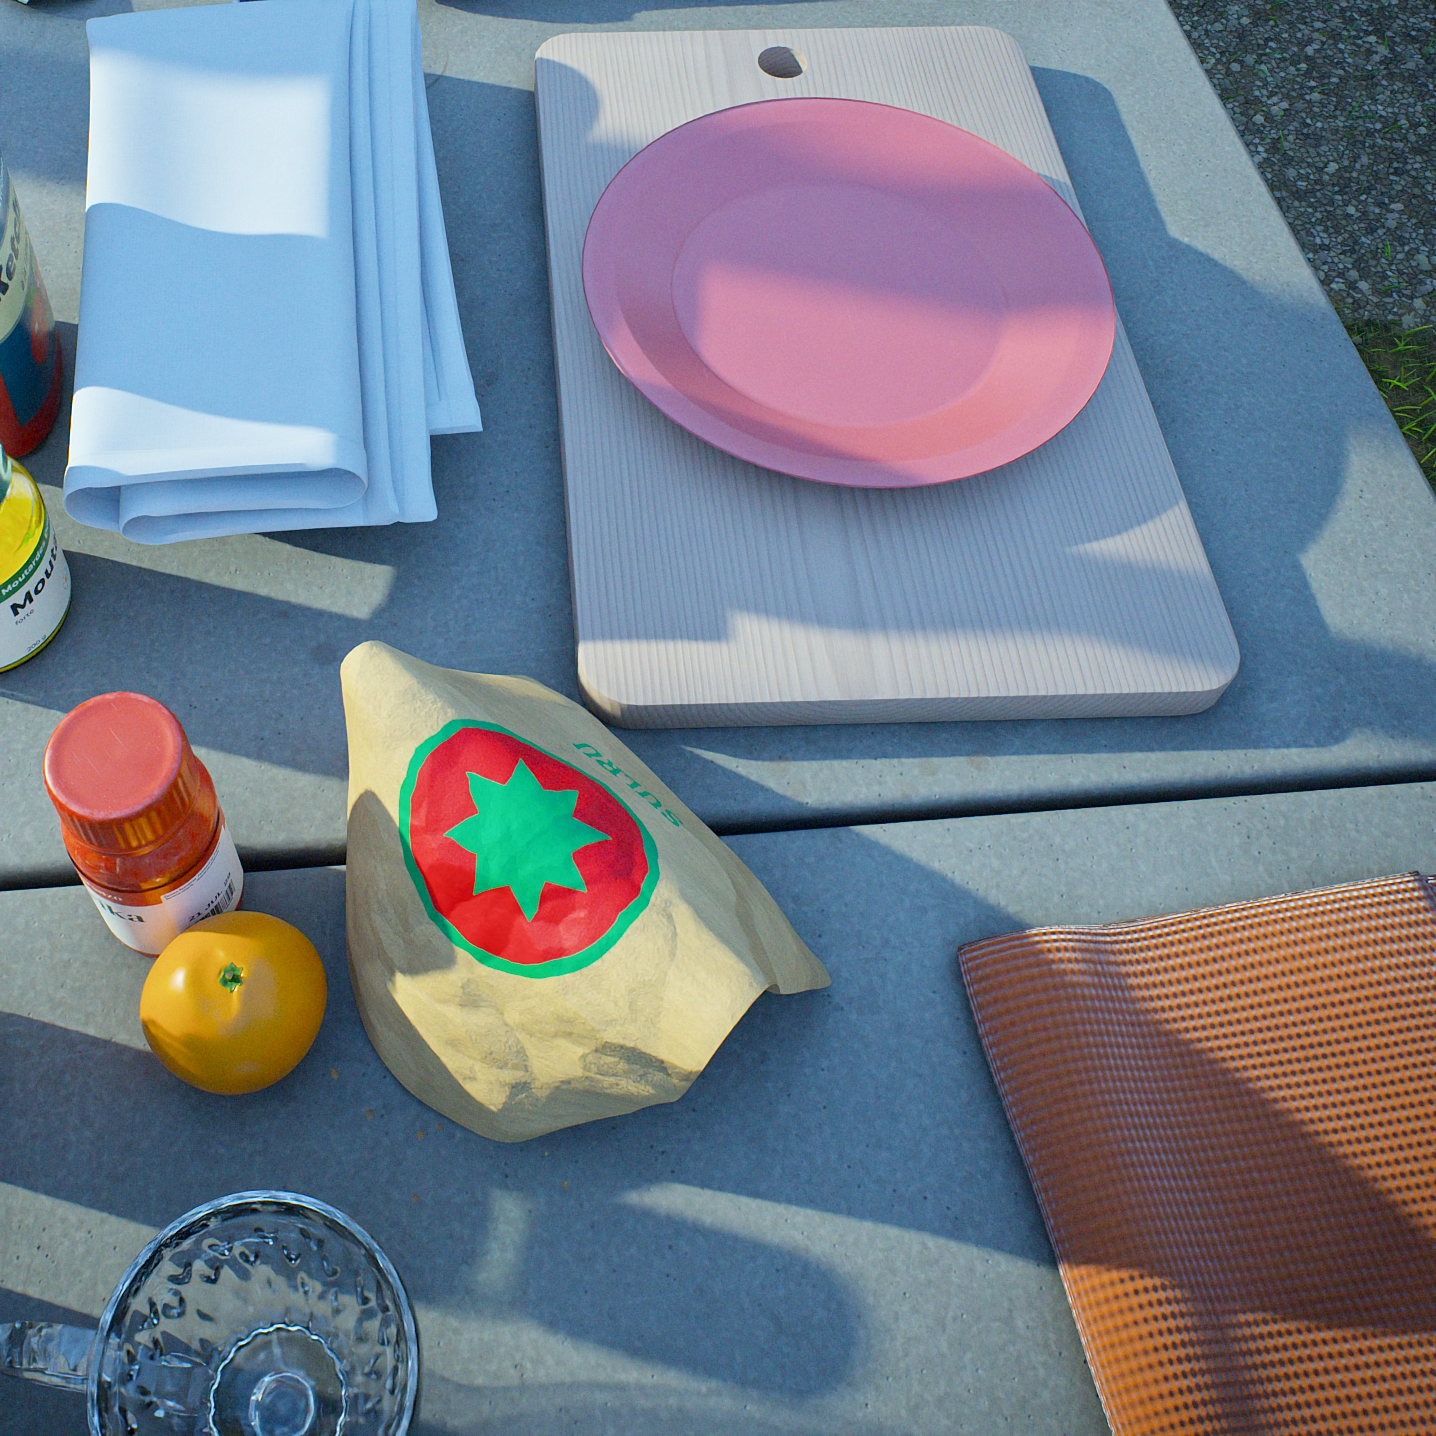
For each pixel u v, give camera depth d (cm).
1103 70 73.5
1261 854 50.4
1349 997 46.4
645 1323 42.5
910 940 48.8
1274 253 66.4
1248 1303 41.8
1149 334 63.7
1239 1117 44.8
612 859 40.8
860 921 49.1
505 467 59.7
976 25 75.4
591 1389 41.6
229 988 42.9
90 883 43.9
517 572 56.9
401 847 42.7
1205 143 70.5
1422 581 56.7
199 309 55.4
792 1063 46.5
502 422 61.0
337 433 51.8
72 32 75.1
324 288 55.0
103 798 40.8
